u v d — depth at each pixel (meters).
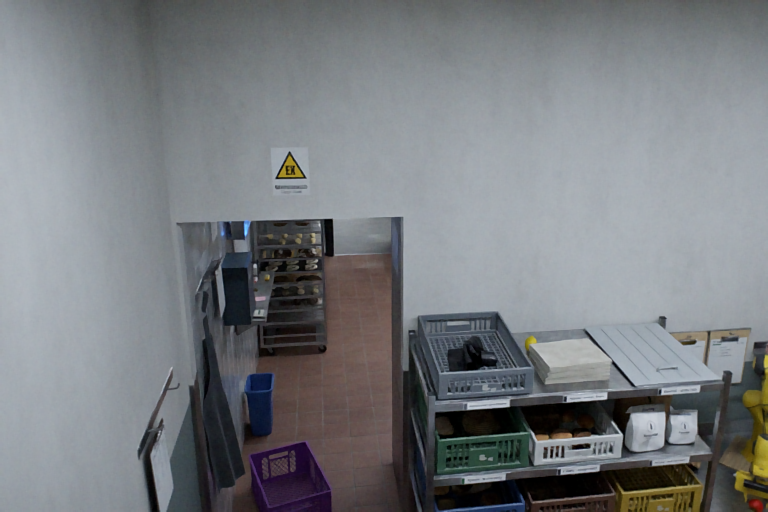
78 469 1.797
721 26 3.149
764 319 3.689
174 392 2.938
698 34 3.142
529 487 3.222
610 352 3.216
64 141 1.780
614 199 3.322
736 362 3.707
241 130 2.924
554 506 3.056
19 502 1.453
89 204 1.954
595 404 3.270
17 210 1.493
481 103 3.066
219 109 2.882
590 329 3.460
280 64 2.869
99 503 1.949
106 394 2.043
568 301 3.449
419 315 3.299
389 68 2.951
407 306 3.306
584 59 3.086
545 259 3.356
